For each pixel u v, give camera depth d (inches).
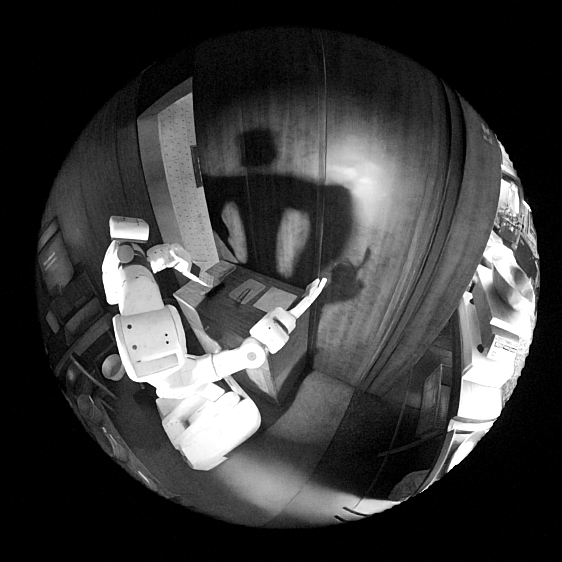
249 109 26.35
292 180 30.73
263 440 42.94
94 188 40.05
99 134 31.03
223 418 36.09
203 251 93.28
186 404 35.86
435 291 27.18
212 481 31.19
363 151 22.63
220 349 44.38
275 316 23.27
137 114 39.49
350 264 33.75
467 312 27.55
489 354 17.49
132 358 10.98
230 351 21.76
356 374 50.17
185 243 82.55
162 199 65.07
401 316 33.15
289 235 37.42
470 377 20.47
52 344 26.91
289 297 39.91
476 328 24.31
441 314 28.32
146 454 32.76
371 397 51.25
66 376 32.02
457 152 15.41
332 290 39.13
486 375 18.26
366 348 42.85
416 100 14.44
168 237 73.16
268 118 26.06
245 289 42.28
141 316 12.41
